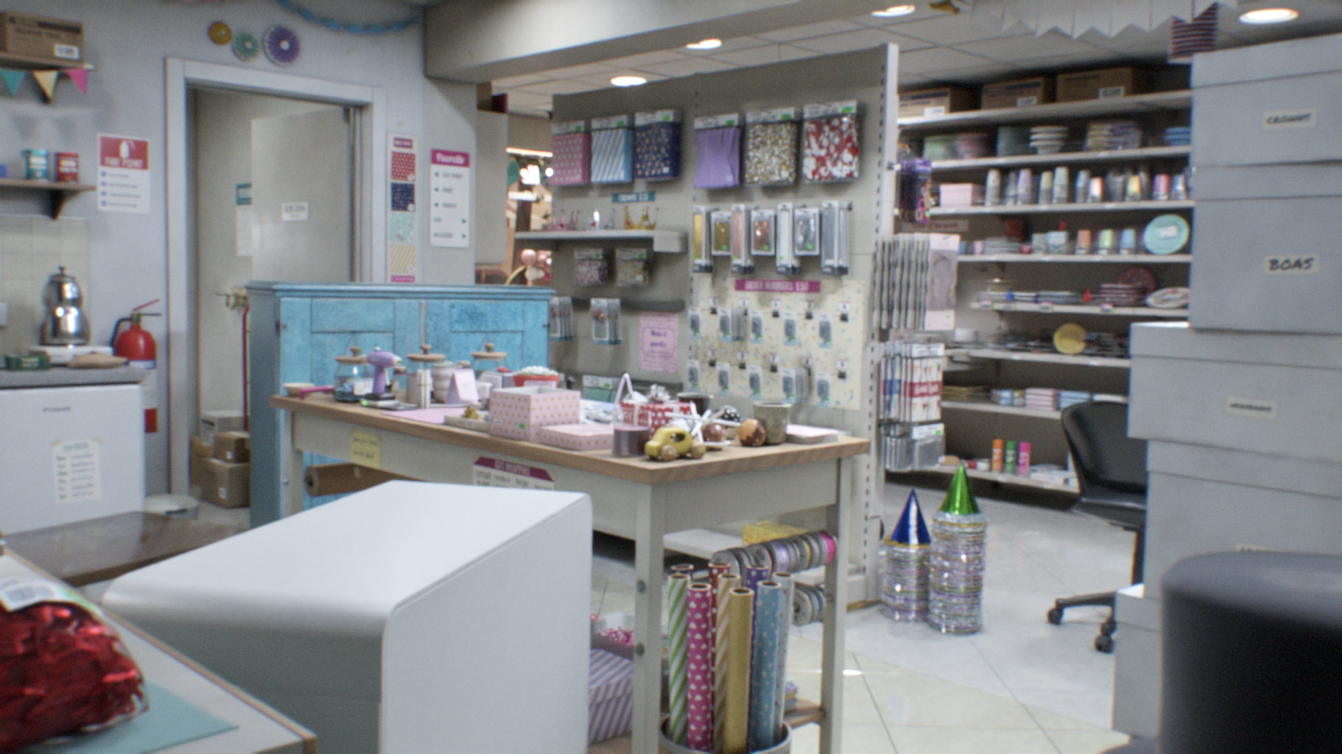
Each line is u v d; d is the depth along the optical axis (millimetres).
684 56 6611
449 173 5683
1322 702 544
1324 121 1944
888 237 4384
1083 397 6679
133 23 4635
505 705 1742
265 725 935
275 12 5030
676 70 7077
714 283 5090
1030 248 6958
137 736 906
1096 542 5907
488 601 1658
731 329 4903
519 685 1797
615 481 2386
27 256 4426
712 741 2282
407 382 3276
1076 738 3325
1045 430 7155
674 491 2358
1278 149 2004
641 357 5441
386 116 5431
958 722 3427
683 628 2170
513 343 4605
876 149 4458
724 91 5005
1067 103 6453
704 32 4448
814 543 2645
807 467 2645
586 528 2106
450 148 5681
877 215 4503
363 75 5335
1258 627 564
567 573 2009
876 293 4410
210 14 4840
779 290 4825
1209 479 2137
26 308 4436
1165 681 637
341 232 5503
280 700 1374
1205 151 2103
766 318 4885
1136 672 2257
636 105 5400
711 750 2283
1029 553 5628
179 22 4756
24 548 3413
